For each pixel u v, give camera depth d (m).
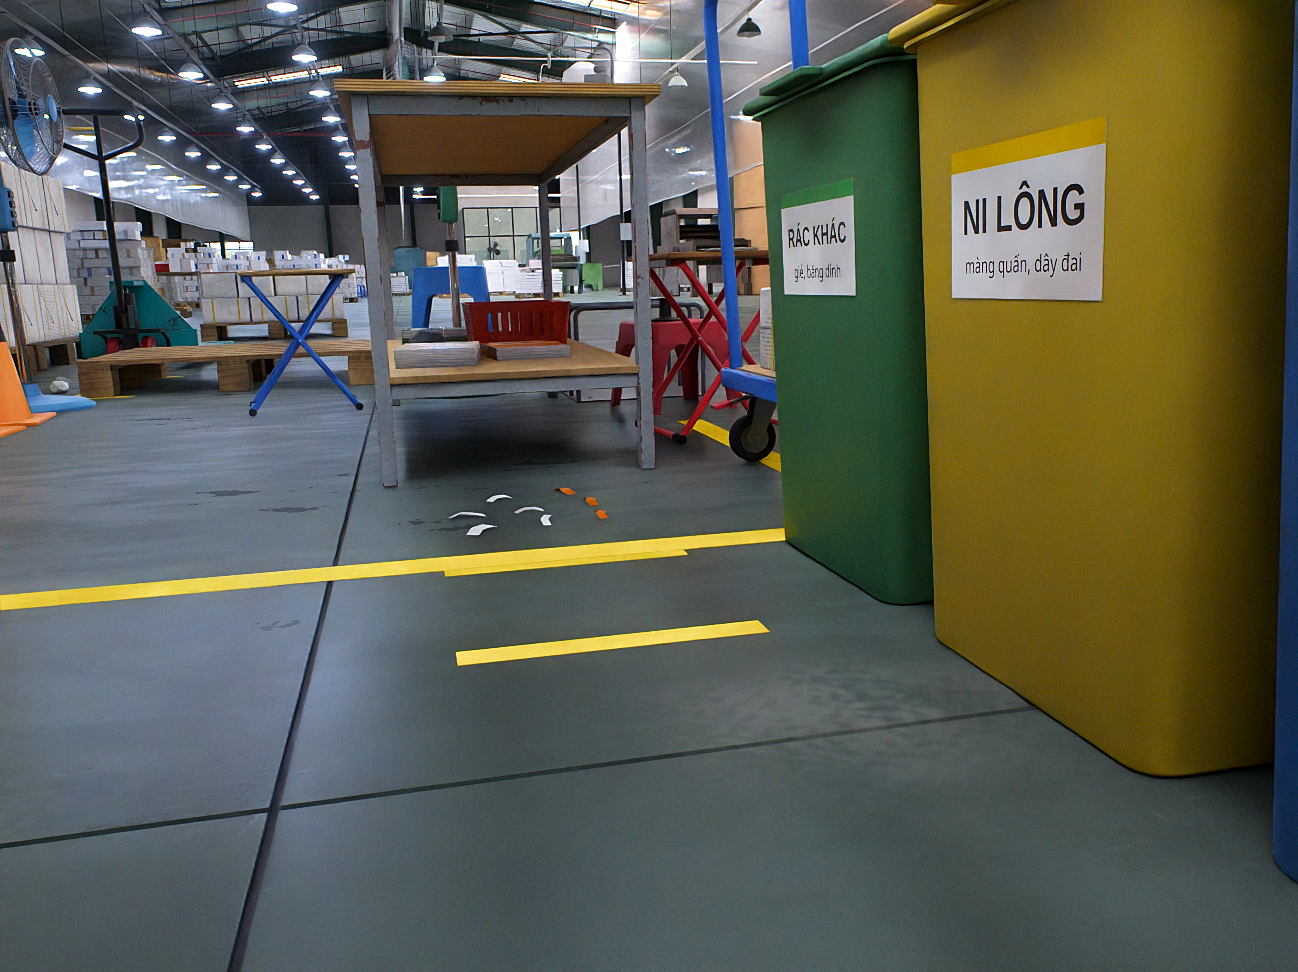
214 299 8.019
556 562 1.437
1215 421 0.714
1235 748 0.786
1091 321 0.778
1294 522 0.615
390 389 1.978
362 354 4.109
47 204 5.886
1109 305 0.756
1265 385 0.716
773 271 1.426
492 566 1.426
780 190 1.368
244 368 4.016
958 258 0.954
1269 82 0.663
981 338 0.933
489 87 1.891
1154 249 0.705
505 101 1.931
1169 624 0.752
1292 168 0.593
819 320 1.293
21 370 3.515
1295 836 0.643
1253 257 0.691
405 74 3.536
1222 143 0.667
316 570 1.431
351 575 1.401
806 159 1.275
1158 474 0.731
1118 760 0.808
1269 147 0.674
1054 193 0.803
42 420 3.185
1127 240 0.730
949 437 1.010
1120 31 0.713
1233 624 0.759
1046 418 0.849
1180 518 0.731
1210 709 0.772
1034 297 0.844
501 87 1.896
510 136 2.467
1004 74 0.853
